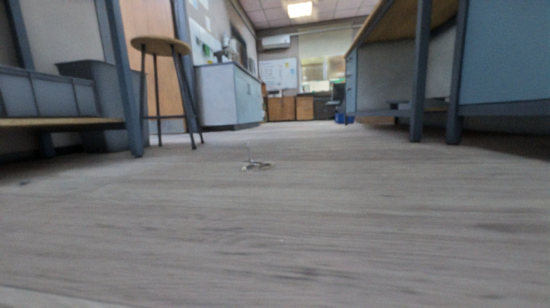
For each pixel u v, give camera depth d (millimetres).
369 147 911
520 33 577
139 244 267
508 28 611
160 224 317
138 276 211
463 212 305
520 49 578
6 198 477
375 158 690
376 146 928
